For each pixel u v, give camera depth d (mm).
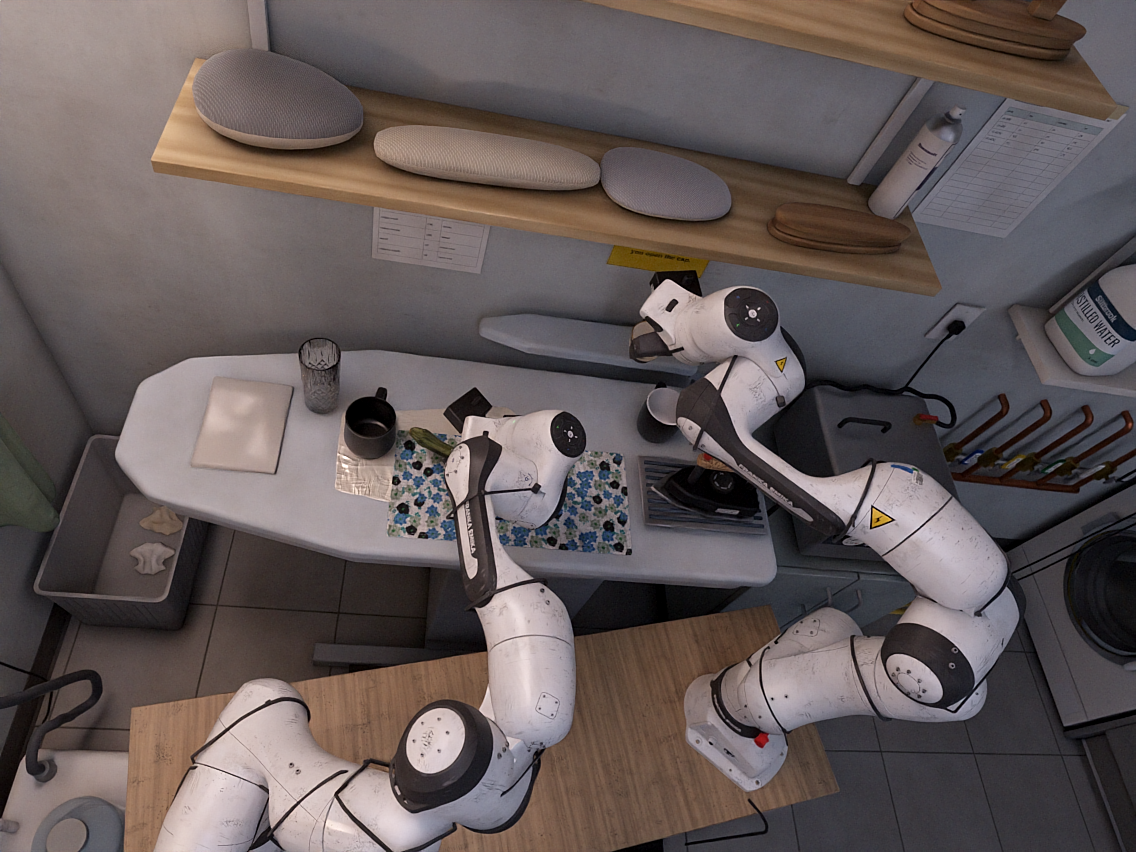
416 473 1384
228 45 1086
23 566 1679
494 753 804
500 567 936
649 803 1346
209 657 1963
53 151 1236
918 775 2209
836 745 2205
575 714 1403
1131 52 1103
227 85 960
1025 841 2170
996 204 1348
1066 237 1421
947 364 1764
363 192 1021
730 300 899
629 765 1374
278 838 840
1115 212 1368
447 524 1343
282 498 1303
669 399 1537
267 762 881
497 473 1029
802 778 1430
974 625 860
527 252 1445
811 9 867
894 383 1829
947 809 2172
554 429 1060
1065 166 1277
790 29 830
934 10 886
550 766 1343
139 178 1286
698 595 2007
